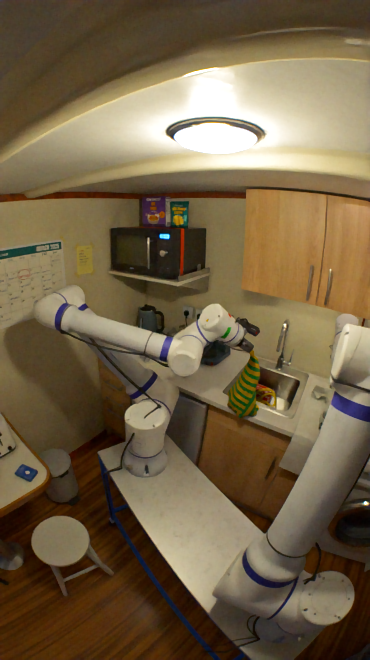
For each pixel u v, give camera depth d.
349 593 0.254
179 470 1.032
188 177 1.010
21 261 1.343
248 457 1.280
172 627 0.752
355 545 0.798
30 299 1.441
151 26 0.114
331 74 0.140
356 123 0.224
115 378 1.880
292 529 0.360
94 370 1.965
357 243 0.877
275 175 0.764
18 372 1.478
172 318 2.106
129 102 0.289
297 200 1.007
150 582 1.037
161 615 0.830
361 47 0.062
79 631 0.716
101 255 1.762
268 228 1.147
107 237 1.761
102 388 2.045
